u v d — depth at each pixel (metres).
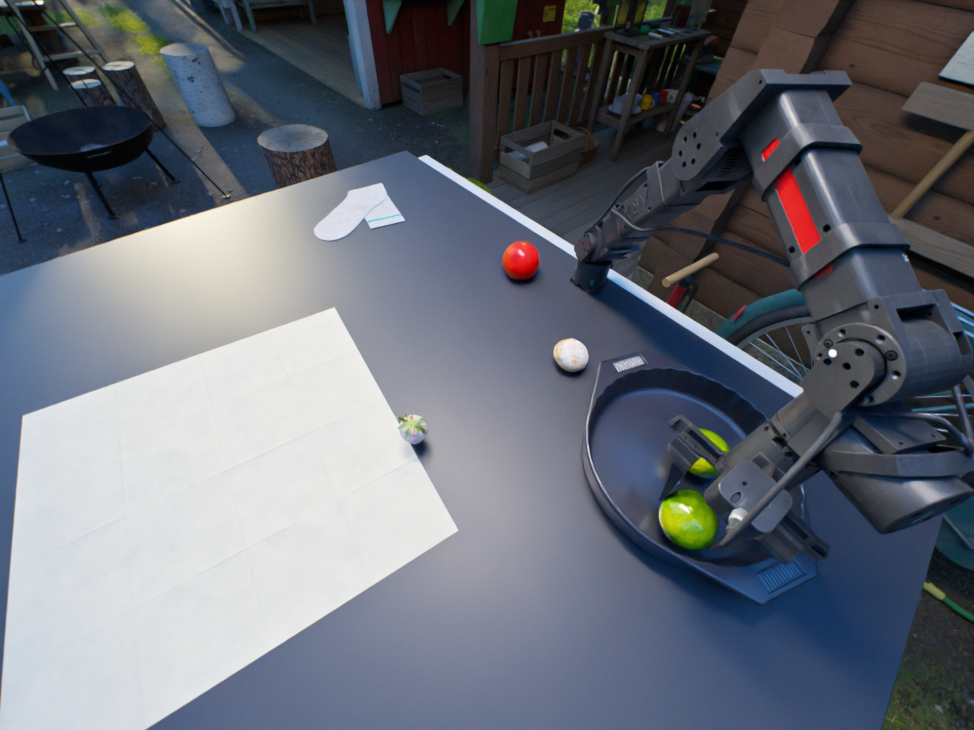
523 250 0.693
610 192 2.635
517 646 0.386
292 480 0.475
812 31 1.013
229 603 0.393
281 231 0.789
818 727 0.361
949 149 1.035
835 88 0.315
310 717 0.344
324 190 0.897
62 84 3.256
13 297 0.633
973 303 1.148
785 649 0.398
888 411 0.273
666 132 3.226
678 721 0.358
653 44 2.381
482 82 2.117
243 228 0.788
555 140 2.734
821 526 0.480
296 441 0.507
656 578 0.433
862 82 1.095
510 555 0.438
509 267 0.707
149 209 2.199
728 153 0.368
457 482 0.487
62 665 0.354
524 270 0.701
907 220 1.127
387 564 0.424
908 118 1.062
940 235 1.085
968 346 0.257
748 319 1.237
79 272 0.679
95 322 0.611
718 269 1.674
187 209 2.220
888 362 0.255
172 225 0.780
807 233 0.301
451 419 0.543
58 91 3.151
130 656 0.362
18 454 0.473
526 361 0.616
